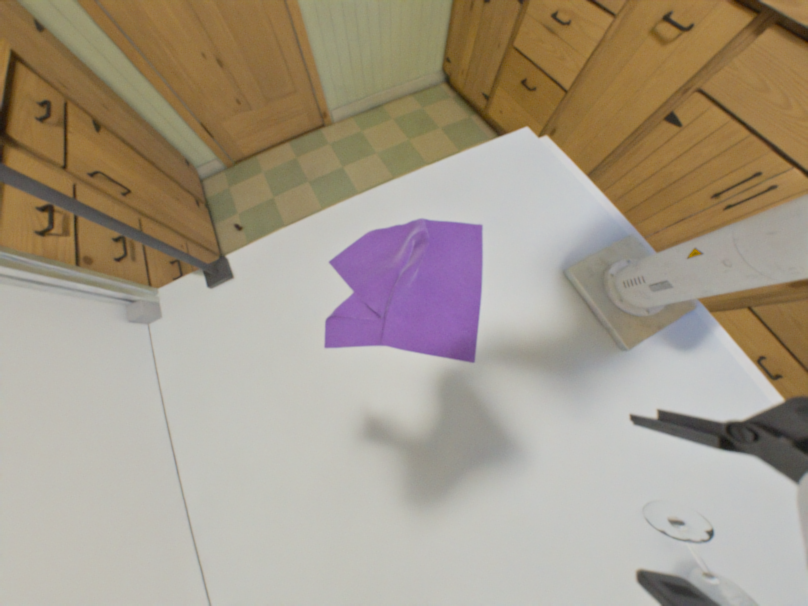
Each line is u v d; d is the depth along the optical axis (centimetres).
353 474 32.9
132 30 85.2
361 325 38.8
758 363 78.5
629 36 72.6
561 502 30.8
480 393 35.3
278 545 30.6
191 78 106.8
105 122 81.9
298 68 123.3
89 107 77.4
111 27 81.5
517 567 29.0
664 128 76.1
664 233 90.3
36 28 69.2
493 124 151.9
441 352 37.1
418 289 40.1
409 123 158.0
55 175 56.5
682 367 35.0
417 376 36.4
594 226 42.5
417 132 155.3
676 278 28.2
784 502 29.4
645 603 27.2
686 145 73.3
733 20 54.7
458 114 159.1
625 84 79.6
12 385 22.1
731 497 29.9
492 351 36.9
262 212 141.6
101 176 70.3
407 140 153.5
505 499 31.3
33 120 56.6
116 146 82.3
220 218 141.8
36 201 49.9
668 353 35.7
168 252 31.8
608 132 91.5
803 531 5.9
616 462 31.9
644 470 31.4
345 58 129.2
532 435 33.4
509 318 38.3
